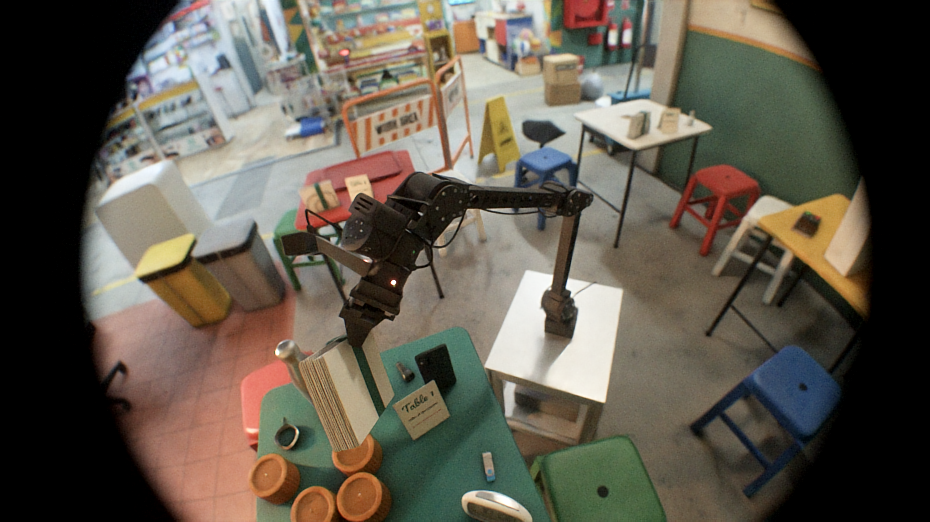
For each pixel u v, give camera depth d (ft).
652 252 7.141
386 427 2.613
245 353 6.237
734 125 6.702
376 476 2.341
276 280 7.131
